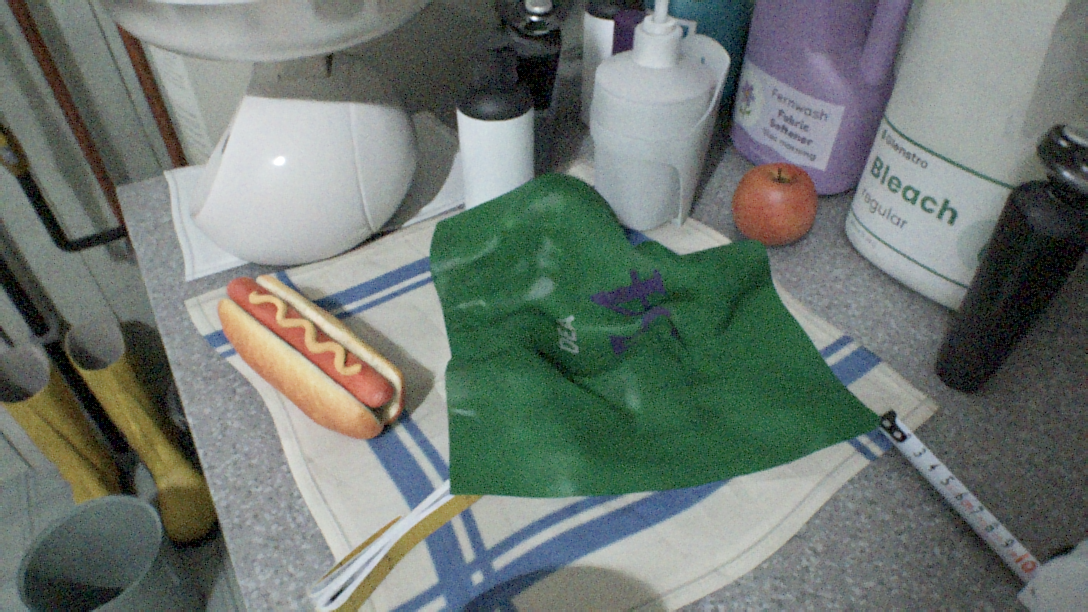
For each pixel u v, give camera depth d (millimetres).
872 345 482
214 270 541
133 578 1261
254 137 482
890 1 509
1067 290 522
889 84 559
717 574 362
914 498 395
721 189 621
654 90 489
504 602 352
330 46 417
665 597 354
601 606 350
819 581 360
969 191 454
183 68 812
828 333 489
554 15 503
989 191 445
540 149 596
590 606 350
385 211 539
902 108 478
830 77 549
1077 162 340
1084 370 465
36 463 1449
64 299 1310
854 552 372
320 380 403
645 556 370
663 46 486
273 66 517
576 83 773
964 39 422
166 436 1370
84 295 1326
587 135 691
